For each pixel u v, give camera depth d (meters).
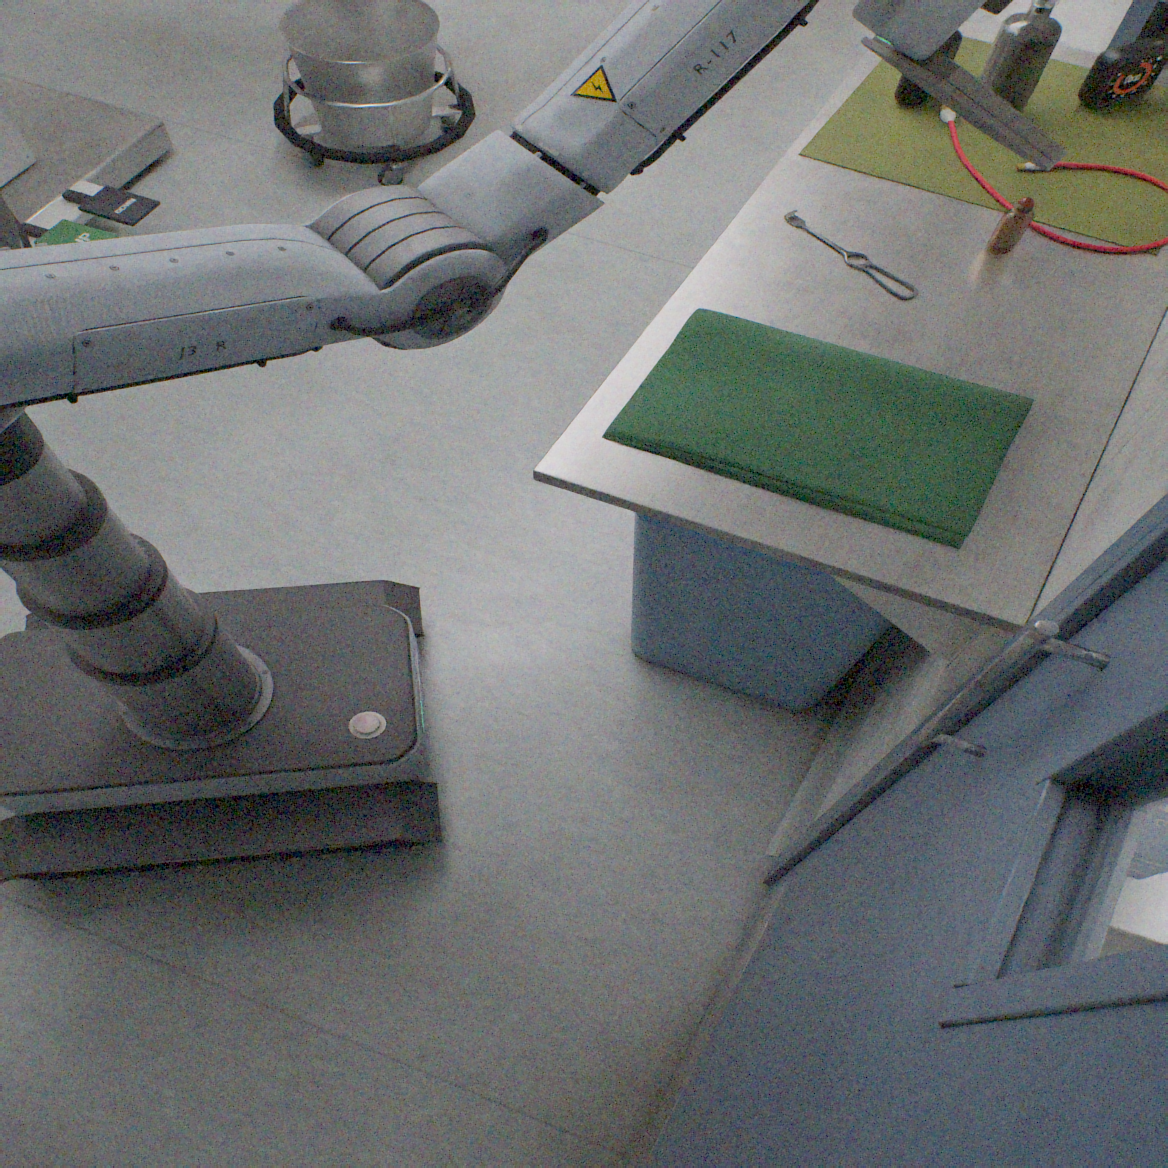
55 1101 1.544
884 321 1.088
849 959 0.859
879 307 1.098
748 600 1.542
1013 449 1.007
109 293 0.600
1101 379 1.056
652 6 0.684
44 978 1.629
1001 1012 0.479
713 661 1.812
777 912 1.459
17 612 1.950
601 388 1.031
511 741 1.850
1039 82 1.300
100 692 1.621
